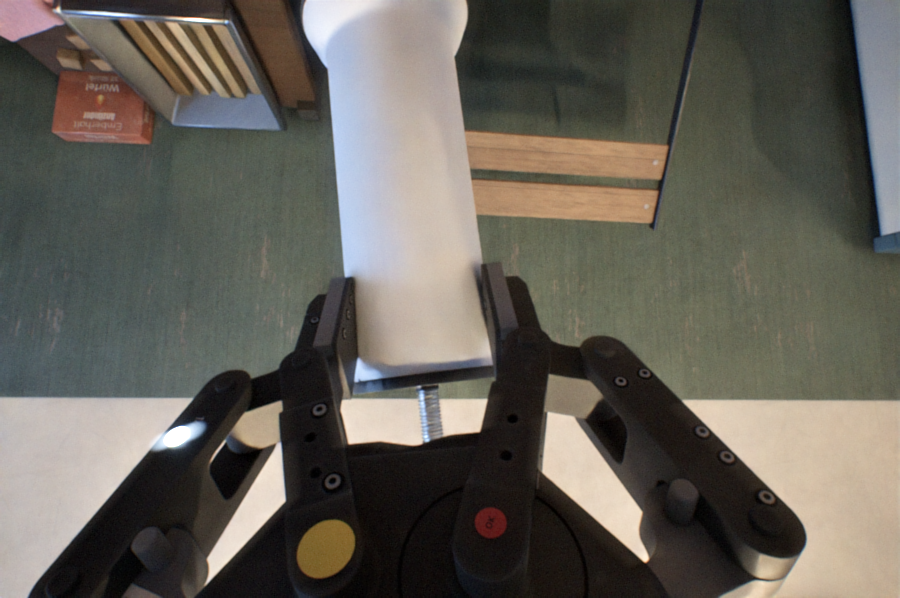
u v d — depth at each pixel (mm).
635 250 943
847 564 888
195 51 709
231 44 693
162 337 846
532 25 999
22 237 851
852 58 1052
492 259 917
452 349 154
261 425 127
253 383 131
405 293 156
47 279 844
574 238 937
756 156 997
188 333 850
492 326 142
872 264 982
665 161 759
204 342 850
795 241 975
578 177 956
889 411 940
